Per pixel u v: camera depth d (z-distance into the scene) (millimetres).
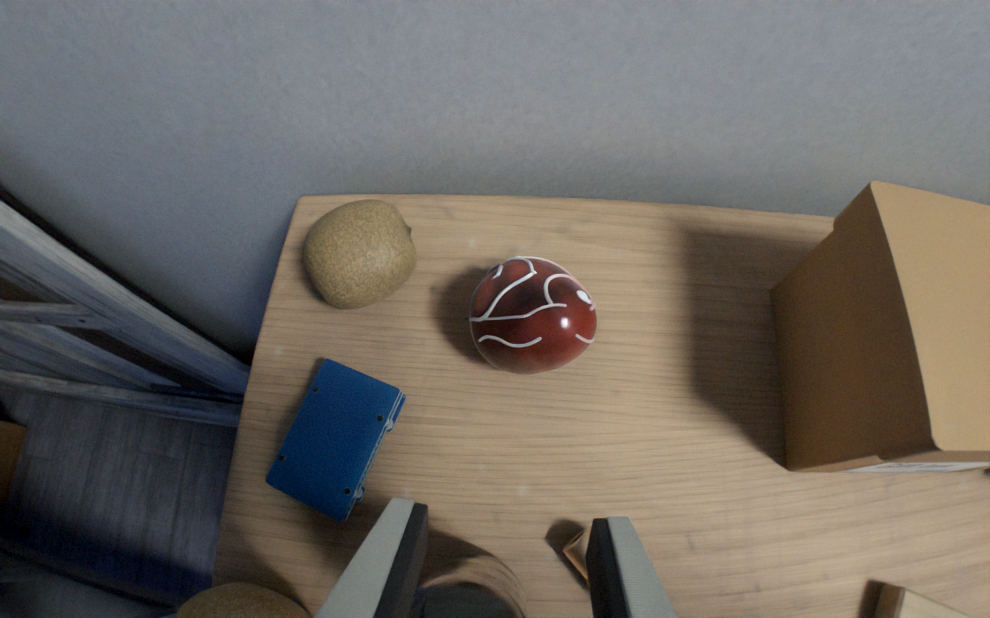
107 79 185
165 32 165
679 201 267
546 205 234
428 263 221
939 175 214
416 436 187
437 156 244
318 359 202
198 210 295
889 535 159
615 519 58
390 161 249
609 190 263
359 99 207
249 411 192
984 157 194
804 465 162
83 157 238
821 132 202
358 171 257
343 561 165
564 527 170
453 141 233
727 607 153
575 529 170
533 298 158
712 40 166
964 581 146
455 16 166
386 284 190
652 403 190
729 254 220
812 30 153
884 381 121
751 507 170
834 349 153
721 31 161
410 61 187
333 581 162
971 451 96
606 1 156
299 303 214
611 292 213
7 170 244
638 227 228
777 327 199
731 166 234
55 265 279
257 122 220
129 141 228
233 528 170
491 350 170
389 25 170
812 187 241
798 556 159
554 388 194
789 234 225
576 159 241
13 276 328
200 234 325
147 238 332
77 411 1043
